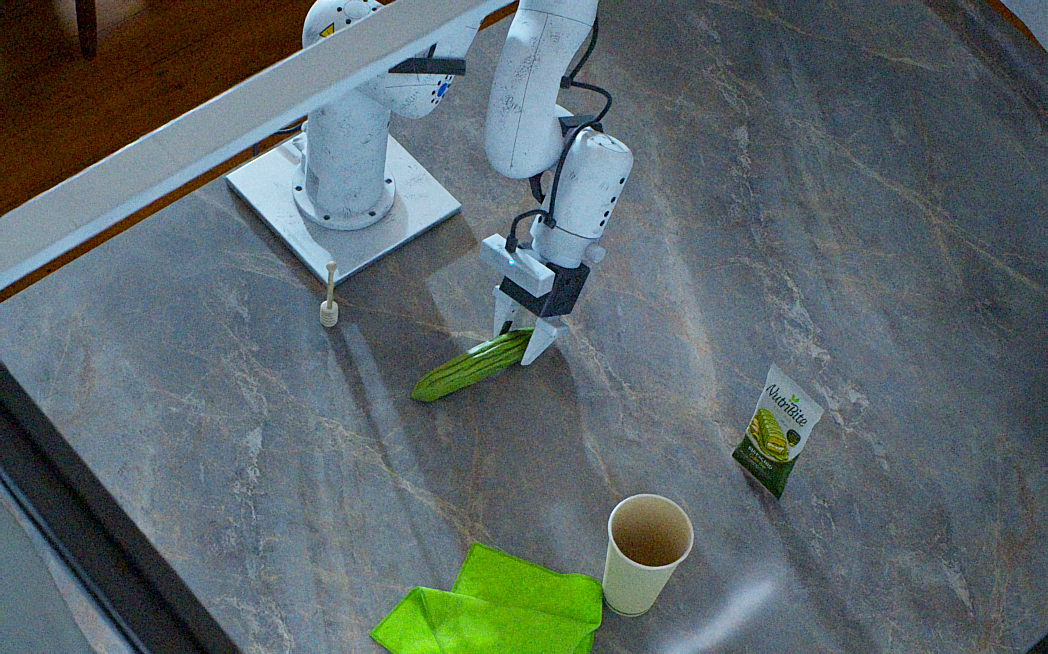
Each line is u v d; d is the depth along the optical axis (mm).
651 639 2126
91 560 1079
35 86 3501
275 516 2173
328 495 2189
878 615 2155
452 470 2213
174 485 2185
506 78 2082
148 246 2338
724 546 2186
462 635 2106
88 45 3496
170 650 1056
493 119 2102
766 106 2500
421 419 2243
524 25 2087
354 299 2317
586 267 2222
